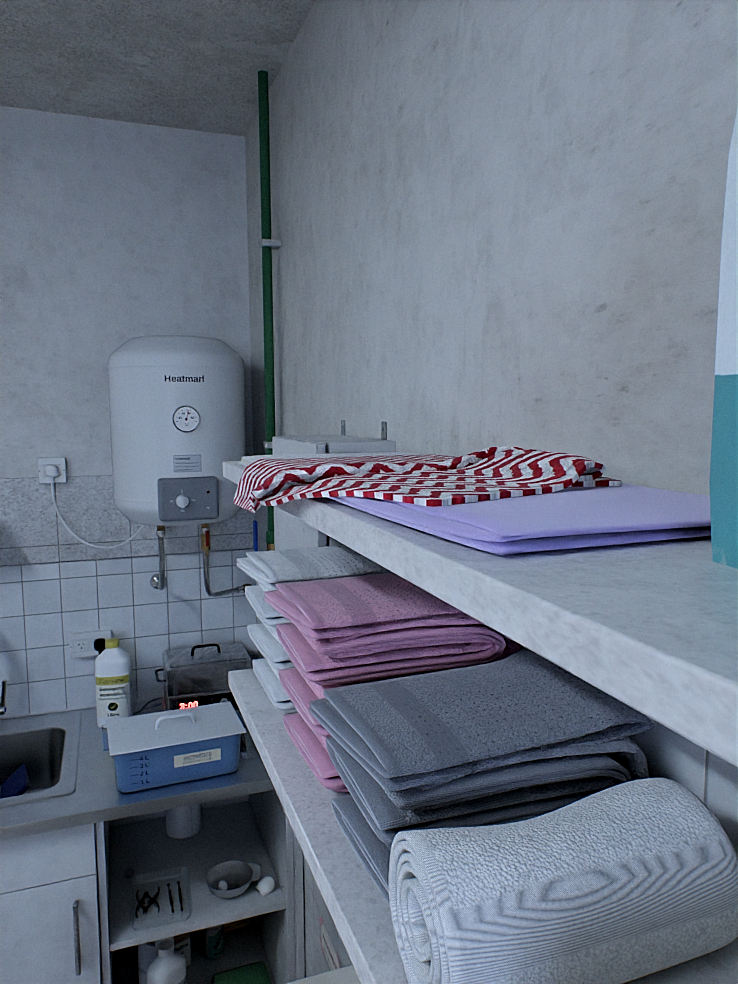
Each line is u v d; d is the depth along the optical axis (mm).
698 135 554
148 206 2118
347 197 1327
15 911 1644
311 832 645
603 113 655
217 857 2091
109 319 2115
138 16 1524
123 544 2194
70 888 1679
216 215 2184
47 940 1674
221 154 2171
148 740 1741
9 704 2127
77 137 2038
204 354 1850
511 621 291
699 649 215
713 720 195
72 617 2160
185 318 2186
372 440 1180
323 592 776
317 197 1506
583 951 432
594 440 686
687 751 591
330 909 570
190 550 2264
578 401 706
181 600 2263
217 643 2316
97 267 2090
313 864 616
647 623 241
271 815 2043
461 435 941
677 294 580
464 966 409
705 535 389
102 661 2038
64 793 1706
